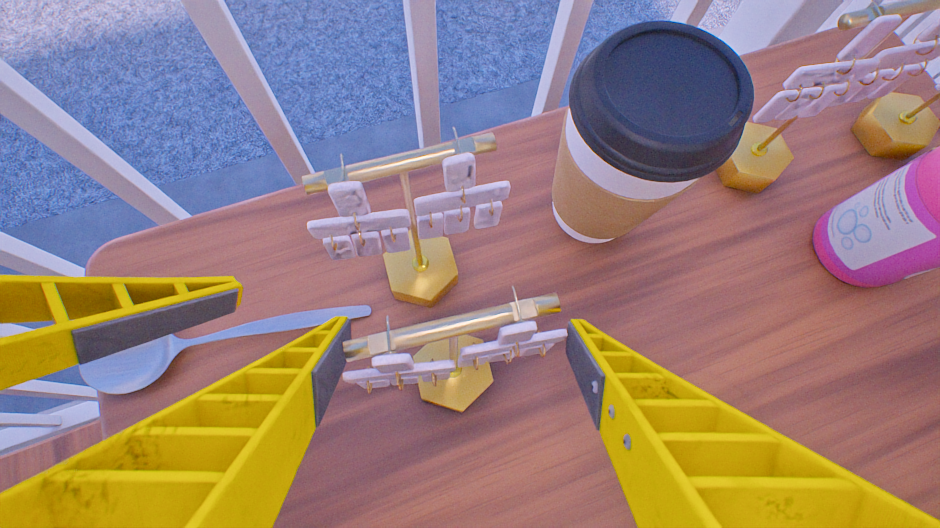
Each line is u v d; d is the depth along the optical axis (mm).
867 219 233
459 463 228
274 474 95
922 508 227
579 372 140
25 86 249
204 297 134
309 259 259
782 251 268
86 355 122
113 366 234
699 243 269
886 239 226
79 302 126
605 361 125
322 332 142
